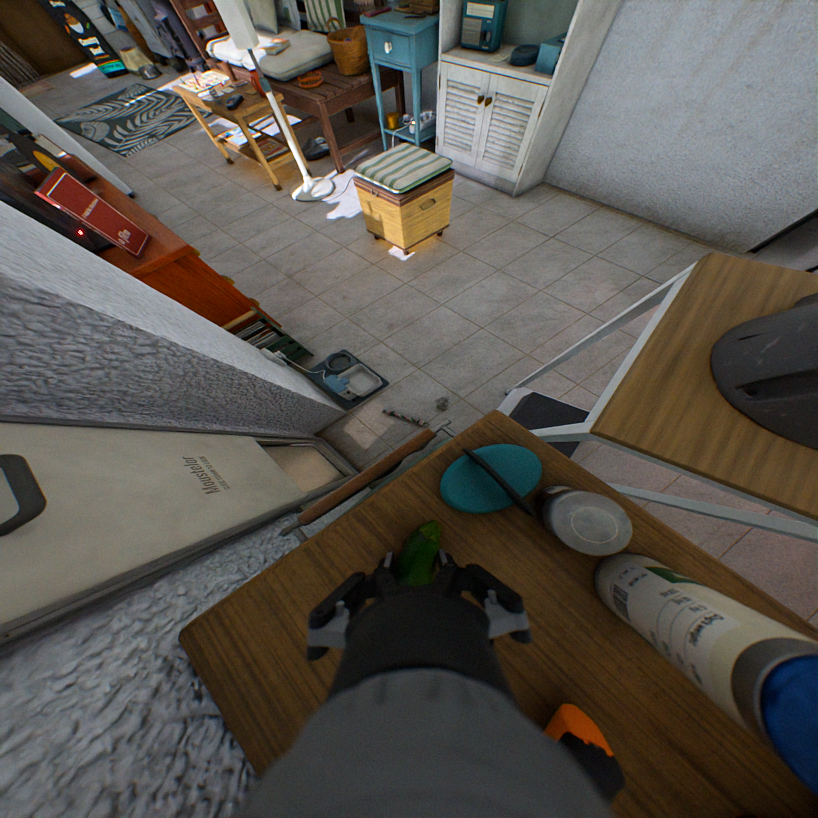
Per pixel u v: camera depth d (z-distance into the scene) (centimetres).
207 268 81.3
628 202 138.0
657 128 111.3
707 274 29.8
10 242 27.1
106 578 21.4
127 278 48.6
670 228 134.8
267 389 60.2
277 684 20.5
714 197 116.7
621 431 24.5
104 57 260.6
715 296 28.7
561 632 20.1
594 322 119.0
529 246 138.9
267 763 19.0
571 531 18.7
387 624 9.3
